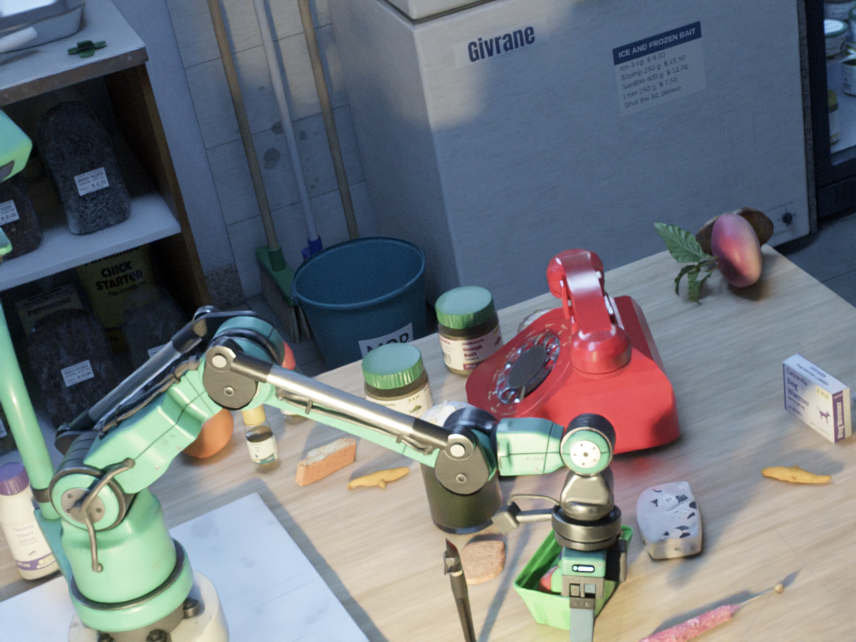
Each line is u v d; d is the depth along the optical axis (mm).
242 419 1887
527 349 1766
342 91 3789
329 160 3853
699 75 3353
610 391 1667
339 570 1622
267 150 3782
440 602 1555
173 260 3464
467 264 3341
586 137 3316
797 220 3614
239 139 3744
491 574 1570
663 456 1692
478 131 3217
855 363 1776
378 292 3584
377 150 3635
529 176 3305
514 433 1324
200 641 1484
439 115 3169
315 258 3516
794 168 3548
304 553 1655
